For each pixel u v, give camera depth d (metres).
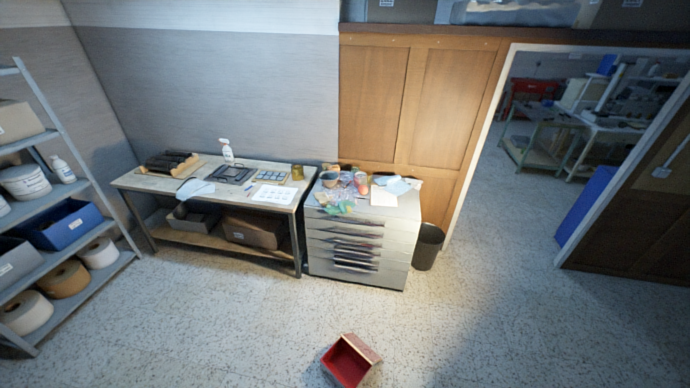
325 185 2.275
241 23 2.028
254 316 2.260
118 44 2.315
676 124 1.848
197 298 2.390
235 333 2.138
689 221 2.216
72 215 2.148
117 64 2.425
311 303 2.370
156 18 2.129
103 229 2.335
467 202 3.695
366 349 1.969
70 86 2.344
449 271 2.695
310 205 2.092
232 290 2.465
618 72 3.685
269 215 2.662
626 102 3.898
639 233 2.381
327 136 2.422
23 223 2.080
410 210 2.059
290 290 2.477
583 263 2.682
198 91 2.419
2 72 1.620
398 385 1.860
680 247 2.380
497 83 1.919
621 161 4.401
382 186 2.328
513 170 4.488
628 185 2.144
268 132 2.518
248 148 2.666
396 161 2.429
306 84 2.193
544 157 4.471
